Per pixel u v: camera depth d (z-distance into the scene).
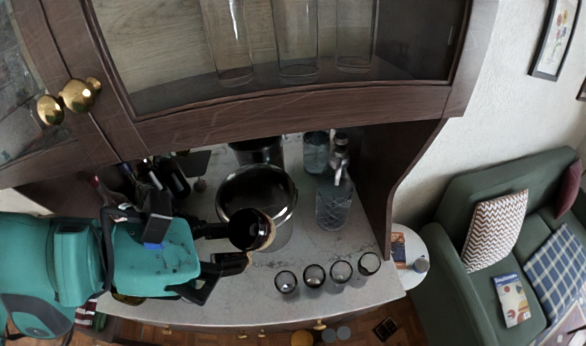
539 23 0.306
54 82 0.121
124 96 0.156
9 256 0.075
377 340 0.894
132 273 0.157
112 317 0.669
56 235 0.096
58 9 0.082
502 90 0.495
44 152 0.169
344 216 0.524
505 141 0.688
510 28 0.341
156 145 0.195
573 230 0.648
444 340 0.596
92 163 0.196
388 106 0.197
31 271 0.090
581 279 0.404
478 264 0.663
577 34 0.278
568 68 0.401
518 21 0.321
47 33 0.090
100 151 0.186
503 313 0.533
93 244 0.148
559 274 0.513
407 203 0.895
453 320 0.571
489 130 0.625
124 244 0.174
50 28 0.090
